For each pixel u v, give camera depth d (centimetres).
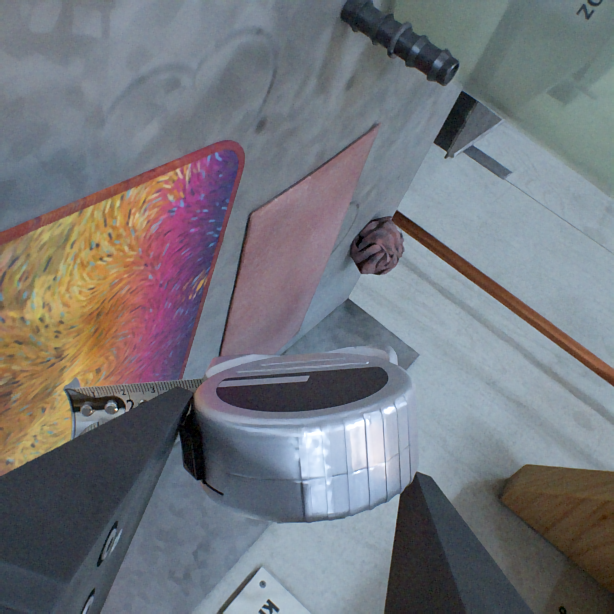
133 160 23.4
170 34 20.6
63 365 29.0
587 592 59.0
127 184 23.8
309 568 52.0
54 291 24.5
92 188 22.6
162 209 27.0
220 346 46.9
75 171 21.2
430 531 14.9
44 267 23.0
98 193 22.8
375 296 77.0
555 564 59.9
